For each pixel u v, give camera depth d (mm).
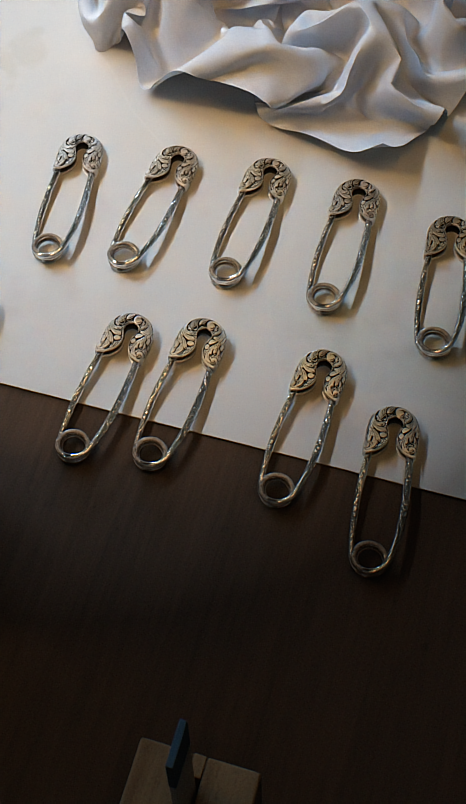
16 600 547
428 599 535
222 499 564
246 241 633
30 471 578
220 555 551
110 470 575
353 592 538
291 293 615
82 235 642
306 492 563
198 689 522
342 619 533
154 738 513
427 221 632
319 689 519
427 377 587
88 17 697
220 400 588
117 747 512
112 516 564
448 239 625
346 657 524
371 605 535
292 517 558
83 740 515
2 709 523
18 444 585
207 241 634
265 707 516
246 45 655
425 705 512
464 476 561
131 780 477
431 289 611
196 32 684
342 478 565
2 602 547
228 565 548
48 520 565
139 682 525
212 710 517
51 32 715
